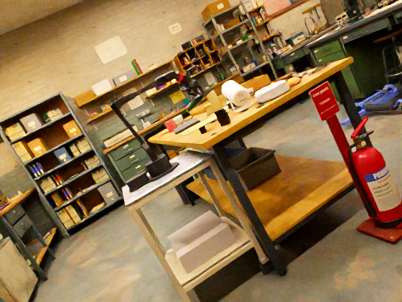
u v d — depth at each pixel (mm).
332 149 2752
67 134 4646
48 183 4415
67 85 4634
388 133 2496
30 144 4265
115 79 4584
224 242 1647
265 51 5025
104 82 4524
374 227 1545
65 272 3204
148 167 1652
